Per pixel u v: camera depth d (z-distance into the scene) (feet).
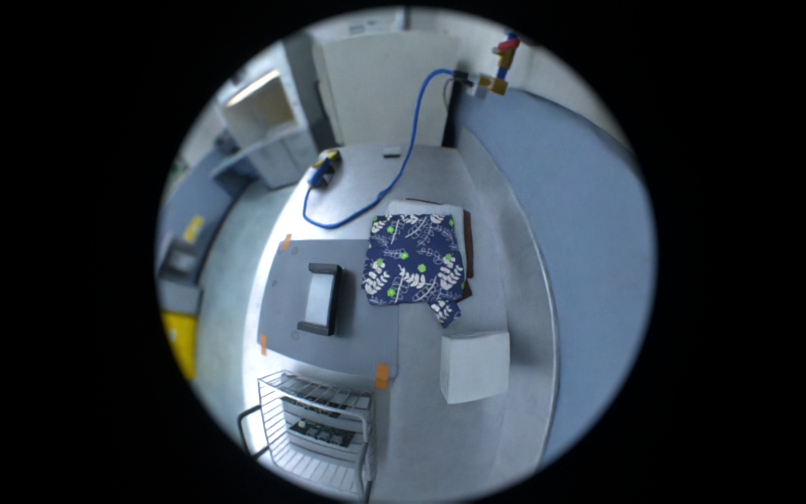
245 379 0.492
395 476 0.303
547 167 0.488
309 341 0.717
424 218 0.968
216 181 3.497
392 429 0.511
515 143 0.686
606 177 0.184
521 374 0.536
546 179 0.518
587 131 0.183
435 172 1.416
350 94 1.117
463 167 1.508
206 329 2.367
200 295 2.797
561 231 0.473
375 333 0.773
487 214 1.132
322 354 0.692
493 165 0.941
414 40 0.500
